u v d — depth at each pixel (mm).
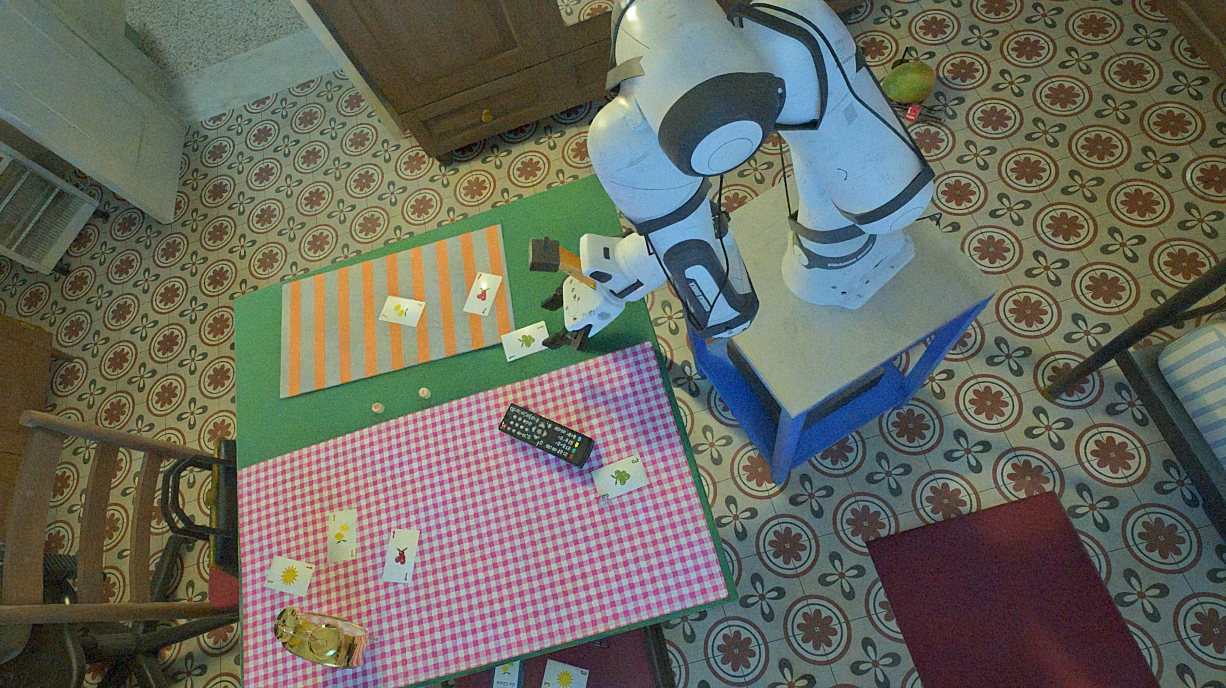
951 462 1633
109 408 2250
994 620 1490
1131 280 1701
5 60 1974
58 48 2176
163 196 2481
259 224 2415
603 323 1019
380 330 1225
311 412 1197
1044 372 1664
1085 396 1624
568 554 1007
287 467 1165
